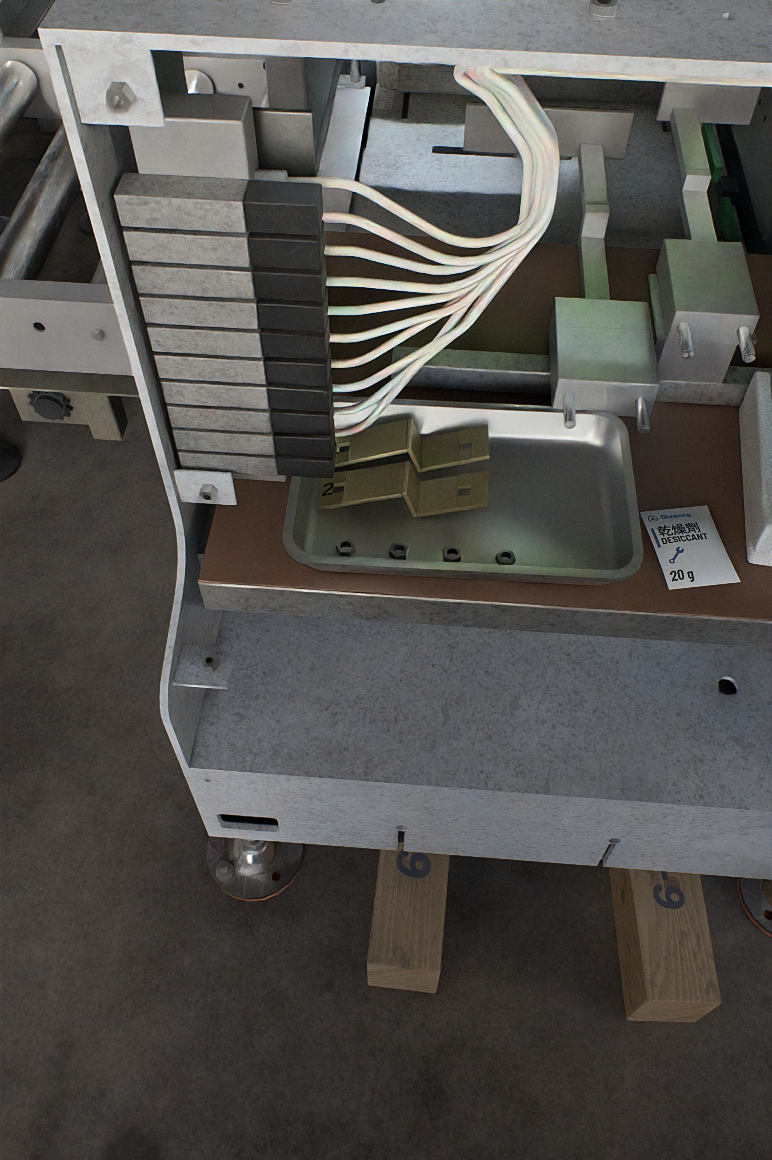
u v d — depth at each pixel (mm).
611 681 822
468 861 1021
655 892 914
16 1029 917
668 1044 916
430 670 826
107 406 1220
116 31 416
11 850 1022
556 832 823
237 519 722
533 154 514
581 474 751
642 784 765
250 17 426
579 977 952
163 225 510
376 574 692
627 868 882
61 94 441
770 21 430
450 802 786
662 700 811
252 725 792
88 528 1291
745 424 772
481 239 548
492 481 746
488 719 798
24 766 1081
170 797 1061
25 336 1136
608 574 657
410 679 821
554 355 764
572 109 885
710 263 743
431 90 1410
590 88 1391
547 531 716
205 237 514
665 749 784
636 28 424
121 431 1266
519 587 687
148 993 938
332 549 703
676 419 793
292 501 694
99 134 483
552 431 765
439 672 825
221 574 690
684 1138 869
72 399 1299
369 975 909
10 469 1342
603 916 988
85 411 1230
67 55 432
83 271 1631
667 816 776
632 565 662
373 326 860
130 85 441
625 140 904
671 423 790
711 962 876
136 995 936
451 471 752
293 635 846
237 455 656
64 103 444
